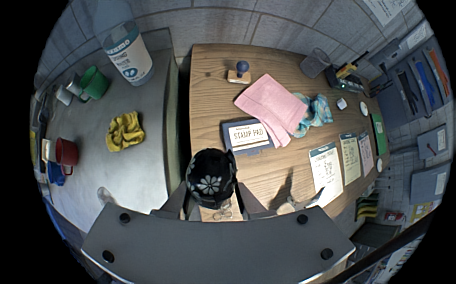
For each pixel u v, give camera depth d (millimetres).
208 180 65
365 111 480
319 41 403
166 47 335
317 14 278
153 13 212
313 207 59
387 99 578
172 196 80
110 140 201
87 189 160
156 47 319
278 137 311
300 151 345
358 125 458
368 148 444
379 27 224
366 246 694
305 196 312
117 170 218
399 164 895
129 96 274
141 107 277
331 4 223
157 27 264
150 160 252
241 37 385
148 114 278
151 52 325
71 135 172
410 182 595
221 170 69
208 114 315
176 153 397
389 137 1134
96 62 233
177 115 461
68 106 179
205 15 277
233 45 400
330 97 445
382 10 133
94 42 170
